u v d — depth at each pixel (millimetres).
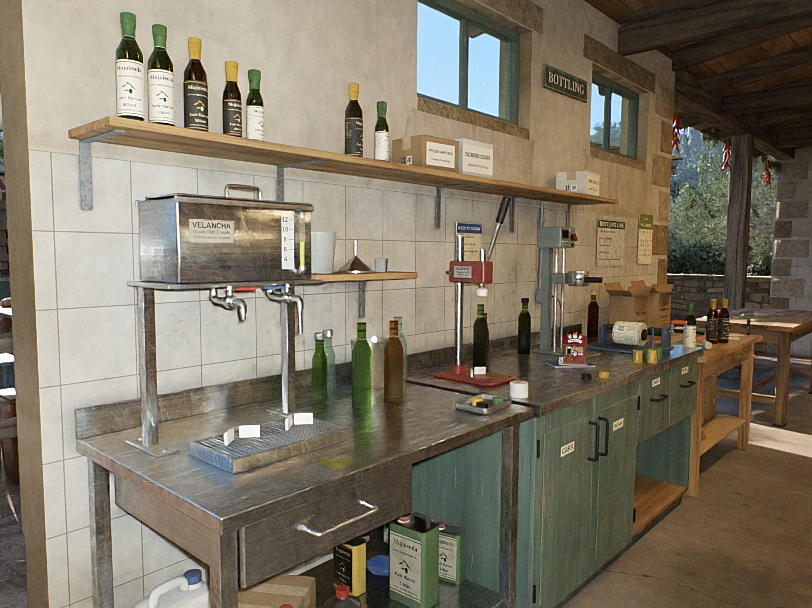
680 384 3048
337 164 2005
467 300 2897
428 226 2653
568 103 3506
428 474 2359
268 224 1605
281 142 2064
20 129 1541
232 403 1935
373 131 2380
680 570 2626
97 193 1636
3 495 3382
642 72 4239
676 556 2748
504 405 1939
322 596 2017
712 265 20929
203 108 1694
